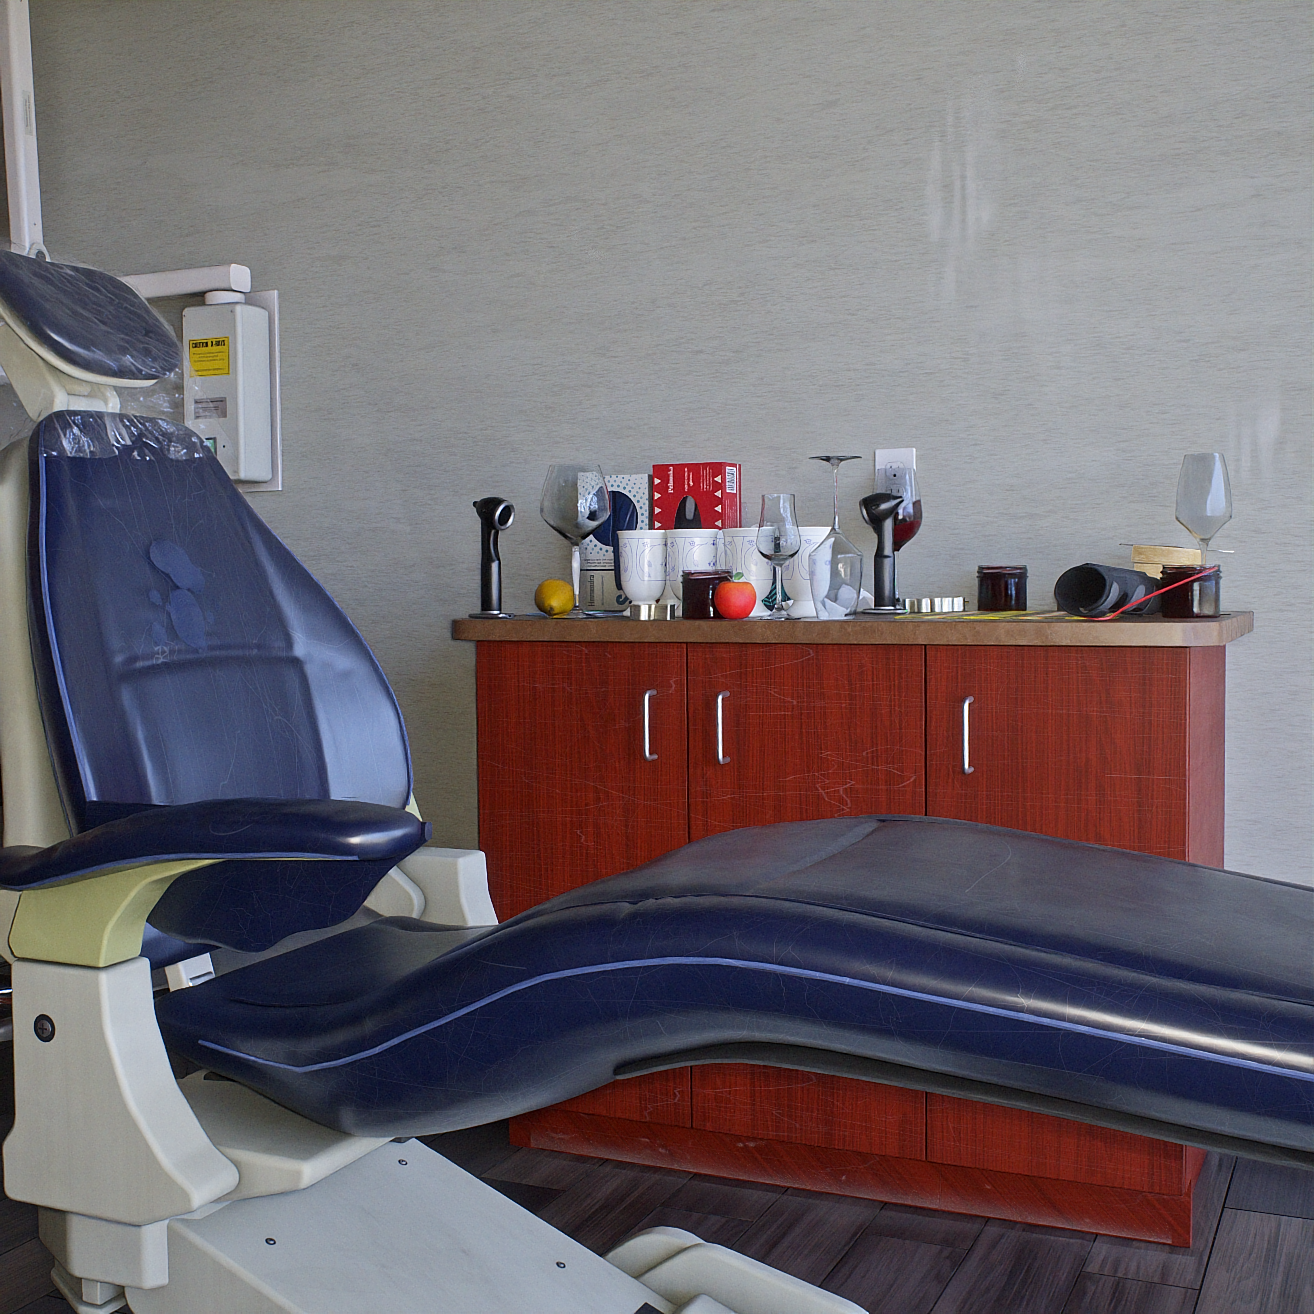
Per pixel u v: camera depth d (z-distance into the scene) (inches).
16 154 134.25
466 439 122.62
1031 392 105.17
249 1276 57.06
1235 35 98.97
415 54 122.77
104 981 51.88
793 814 92.60
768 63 111.35
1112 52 102.00
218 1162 52.39
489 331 121.34
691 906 46.40
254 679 66.20
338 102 125.82
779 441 112.41
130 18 133.77
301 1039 52.62
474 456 122.41
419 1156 67.92
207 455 69.00
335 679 70.28
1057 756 86.31
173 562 63.84
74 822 55.27
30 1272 86.36
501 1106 50.90
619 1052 48.38
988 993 42.14
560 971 47.10
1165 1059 40.59
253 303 129.48
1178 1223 87.99
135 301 69.15
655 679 95.72
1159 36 100.79
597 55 116.59
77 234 137.21
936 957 43.09
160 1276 58.32
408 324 124.21
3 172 140.29
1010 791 87.43
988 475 106.59
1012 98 104.70
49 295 64.10
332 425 127.52
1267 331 99.11
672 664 95.22
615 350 117.18
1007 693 87.24
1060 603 85.91
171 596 63.21
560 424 119.30
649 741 96.08
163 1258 58.35
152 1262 58.16
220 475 69.21
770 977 44.45
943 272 107.13
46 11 137.44
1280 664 99.78
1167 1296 82.09
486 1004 48.43
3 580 60.56
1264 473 99.60
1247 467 99.99
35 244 135.24
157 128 133.17
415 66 122.83
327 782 68.73
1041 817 86.82
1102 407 103.38
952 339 107.11
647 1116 97.38
